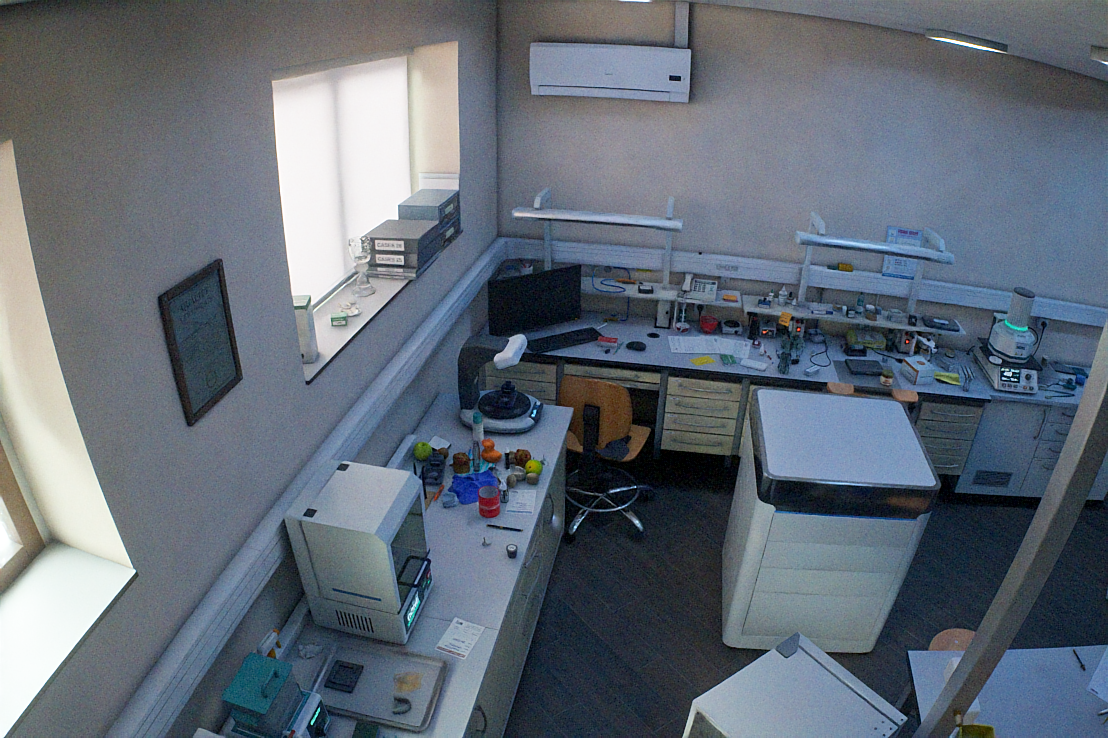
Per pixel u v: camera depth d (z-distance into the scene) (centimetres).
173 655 144.4
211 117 148.2
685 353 388.2
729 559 325.2
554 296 398.9
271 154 177.6
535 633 314.8
